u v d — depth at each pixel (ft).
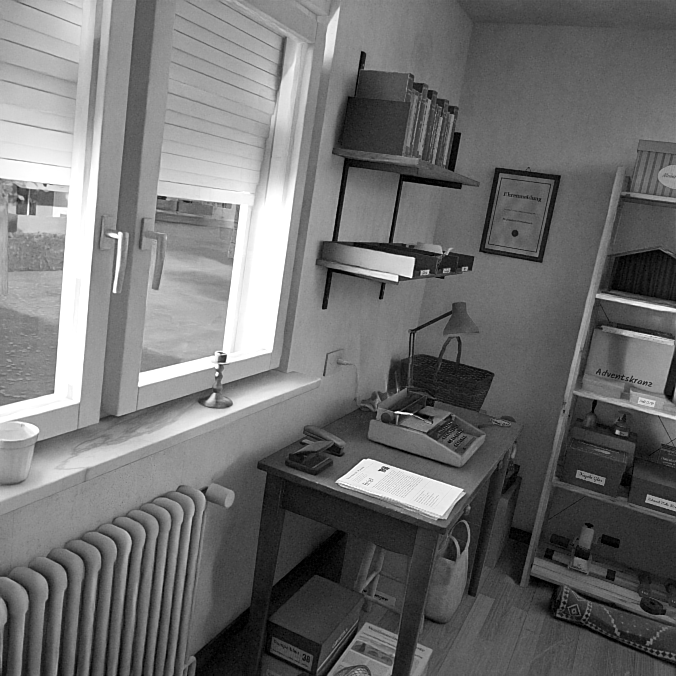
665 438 9.780
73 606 4.429
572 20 9.403
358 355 9.077
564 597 8.759
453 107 8.140
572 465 9.113
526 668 7.751
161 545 5.208
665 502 8.641
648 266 9.170
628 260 9.269
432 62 9.084
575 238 9.982
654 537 10.007
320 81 6.707
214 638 7.121
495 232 10.448
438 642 7.969
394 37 7.810
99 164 4.294
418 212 9.956
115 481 5.108
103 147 4.287
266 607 6.572
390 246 8.642
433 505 5.759
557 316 10.225
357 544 8.588
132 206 4.705
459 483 6.435
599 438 9.463
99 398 4.777
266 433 7.169
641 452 9.943
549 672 7.746
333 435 6.701
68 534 4.775
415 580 5.733
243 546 7.285
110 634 4.927
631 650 8.418
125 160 4.683
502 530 9.786
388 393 8.471
